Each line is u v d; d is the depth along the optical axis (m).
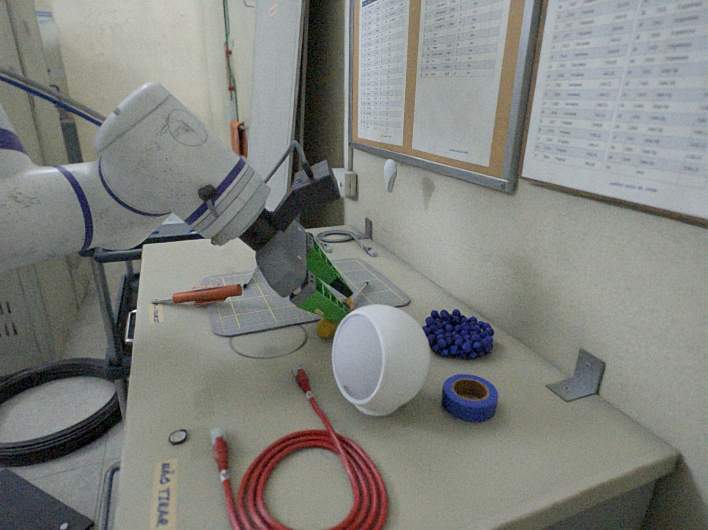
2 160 0.447
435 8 0.657
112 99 3.490
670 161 0.368
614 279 0.452
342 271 0.801
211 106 3.776
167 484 0.364
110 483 0.461
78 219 0.480
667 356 0.412
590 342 0.489
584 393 0.484
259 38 1.374
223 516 0.338
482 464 0.390
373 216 0.980
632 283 0.435
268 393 0.476
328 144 1.193
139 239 0.585
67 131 4.526
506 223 0.589
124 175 0.472
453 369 0.525
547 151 0.484
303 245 0.571
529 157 0.509
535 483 0.372
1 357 1.845
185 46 3.559
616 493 0.388
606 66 0.410
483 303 0.655
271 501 0.351
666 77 0.363
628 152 0.400
